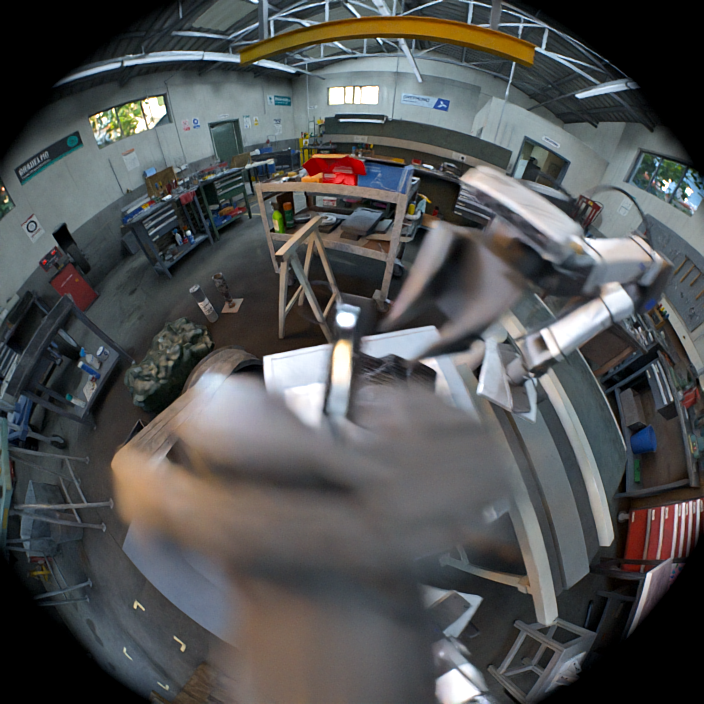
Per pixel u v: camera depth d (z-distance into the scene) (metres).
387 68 2.260
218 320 1.529
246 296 1.679
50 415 0.808
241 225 2.581
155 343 1.147
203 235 2.138
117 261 2.378
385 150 1.899
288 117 4.136
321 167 0.780
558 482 0.366
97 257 1.906
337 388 0.133
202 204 2.232
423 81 2.361
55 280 1.008
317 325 1.510
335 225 1.376
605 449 0.394
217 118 2.421
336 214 1.523
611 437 0.414
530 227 0.088
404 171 0.700
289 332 1.471
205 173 1.782
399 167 0.692
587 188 1.471
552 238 0.077
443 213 2.356
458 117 2.989
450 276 0.176
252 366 1.315
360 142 1.837
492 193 0.097
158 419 0.756
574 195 1.779
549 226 0.075
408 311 0.203
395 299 1.685
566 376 0.588
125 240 2.202
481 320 0.137
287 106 3.744
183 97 1.351
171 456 0.708
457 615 0.152
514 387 0.402
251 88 2.361
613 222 1.179
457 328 0.153
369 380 0.406
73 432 0.825
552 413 0.503
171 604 0.389
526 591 0.217
